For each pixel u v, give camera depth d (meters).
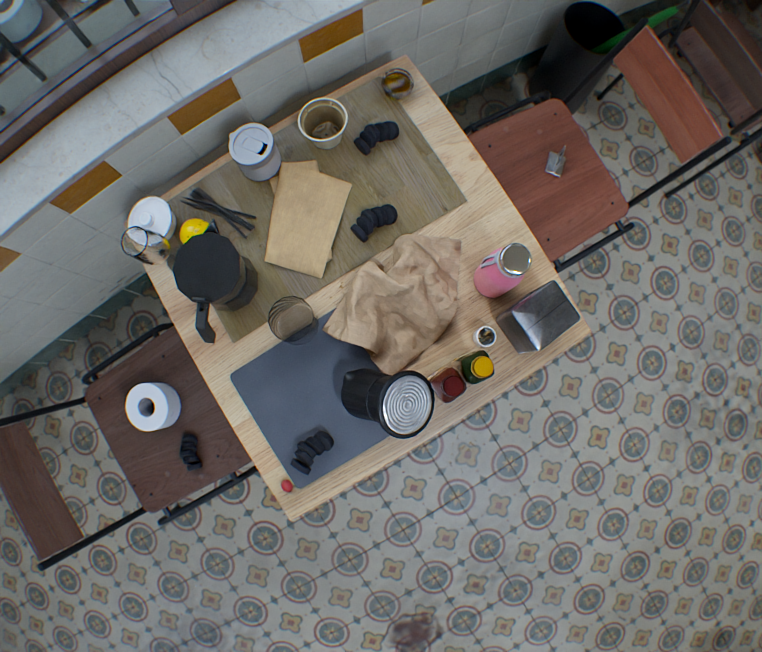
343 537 1.833
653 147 1.922
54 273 1.329
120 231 1.375
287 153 1.156
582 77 1.602
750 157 1.924
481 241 1.147
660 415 1.858
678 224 1.903
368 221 1.108
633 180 1.913
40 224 1.087
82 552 1.823
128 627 1.804
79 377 1.865
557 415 1.859
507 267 0.919
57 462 1.844
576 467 1.847
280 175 1.134
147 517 1.834
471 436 1.855
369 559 1.828
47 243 1.177
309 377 1.124
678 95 1.132
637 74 1.205
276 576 1.823
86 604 1.808
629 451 1.850
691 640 1.798
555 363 1.870
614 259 1.893
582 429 1.856
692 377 1.867
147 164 1.170
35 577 1.813
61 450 1.847
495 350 1.133
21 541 1.822
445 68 1.582
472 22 1.372
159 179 1.265
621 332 1.877
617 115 1.930
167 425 1.367
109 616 1.806
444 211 1.148
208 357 1.131
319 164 1.154
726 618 1.802
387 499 1.841
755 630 1.795
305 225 1.134
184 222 1.147
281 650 1.803
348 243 1.144
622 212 1.438
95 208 1.190
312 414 1.119
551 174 1.444
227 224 1.146
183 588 1.817
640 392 1.864
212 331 1.001
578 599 1.815
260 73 1.104
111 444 1.396
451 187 1.151
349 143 1.157
